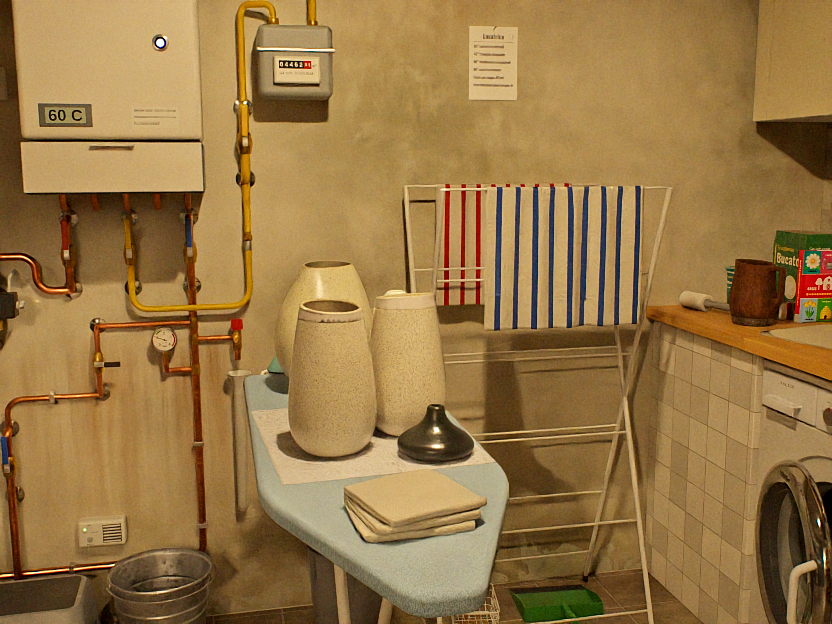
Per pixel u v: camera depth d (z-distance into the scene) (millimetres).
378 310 1514
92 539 2530
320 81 2374
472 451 1458
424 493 1174
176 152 2154
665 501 2832
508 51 2620
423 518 1111
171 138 2173
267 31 2341
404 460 1415
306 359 1392
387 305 1499
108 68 2112
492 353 2508
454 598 976
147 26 2117
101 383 2468
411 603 976
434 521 1120
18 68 2072
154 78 2138
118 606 2358
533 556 2807
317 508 1218
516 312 2232
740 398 2398
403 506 1132
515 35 2618
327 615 2518
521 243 2206
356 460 1416
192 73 2156
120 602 2339
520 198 2182
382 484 1213
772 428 2272
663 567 2862
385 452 1455
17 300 2337
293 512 1205
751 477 2369
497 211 2174
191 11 2134
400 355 1490
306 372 1391
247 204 2487
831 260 2513
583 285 2262
